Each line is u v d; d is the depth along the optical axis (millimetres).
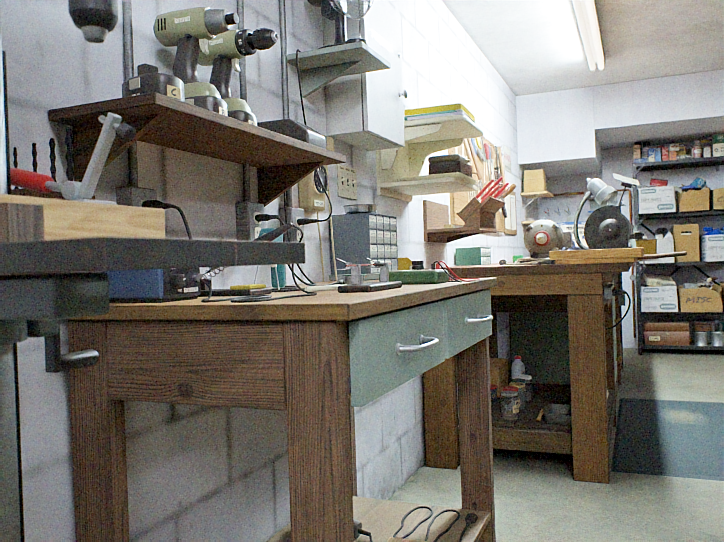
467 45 4051
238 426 1633
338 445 935
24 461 1066
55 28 1150
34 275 639
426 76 3221
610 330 3517
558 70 4930
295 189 1944
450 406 2903
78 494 1130
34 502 1081
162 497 1368
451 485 2701
